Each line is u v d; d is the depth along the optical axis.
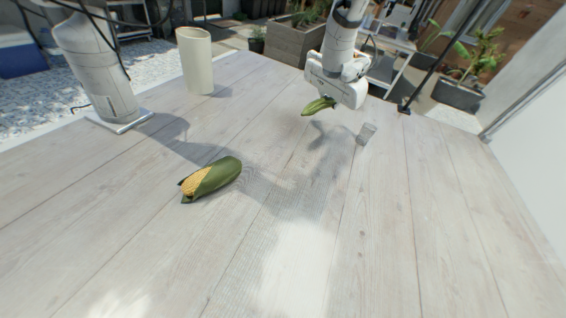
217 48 3.315
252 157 0.547
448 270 0.434
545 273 0.480
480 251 0.486
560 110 0.668
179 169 0.472
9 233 0.322
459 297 0.398
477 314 0.383
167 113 0.601
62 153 0.439
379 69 3.577
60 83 1.925
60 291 0.288
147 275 0.321
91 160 0.442
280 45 2.940
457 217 0.549
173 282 0.321
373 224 0.477
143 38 3.002
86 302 0.285
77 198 0.380
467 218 0.554
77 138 0.474
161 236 0.365
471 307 0.390
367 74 3.253
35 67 1.935
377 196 0.542
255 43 3.213
